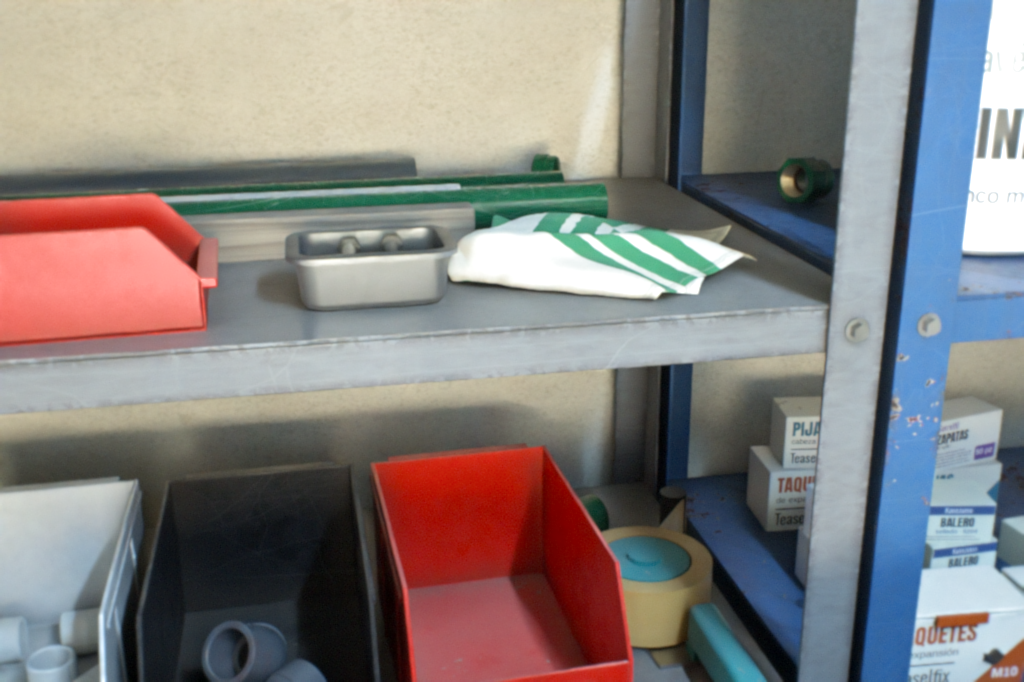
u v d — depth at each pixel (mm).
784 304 648
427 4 990
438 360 612
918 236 638
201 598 915
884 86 606
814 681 727
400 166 949
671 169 1040
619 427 1129
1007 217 735
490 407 1125
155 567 768
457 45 1006
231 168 928
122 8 944
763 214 883
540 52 1022
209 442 1081
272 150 1005
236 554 909
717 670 792
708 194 963
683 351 638
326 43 984
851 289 641
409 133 1023
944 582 833
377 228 692
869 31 594
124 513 886
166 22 954
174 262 596
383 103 1010
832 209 899
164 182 914
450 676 831
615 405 1150
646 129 1035
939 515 940
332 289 634
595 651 820
